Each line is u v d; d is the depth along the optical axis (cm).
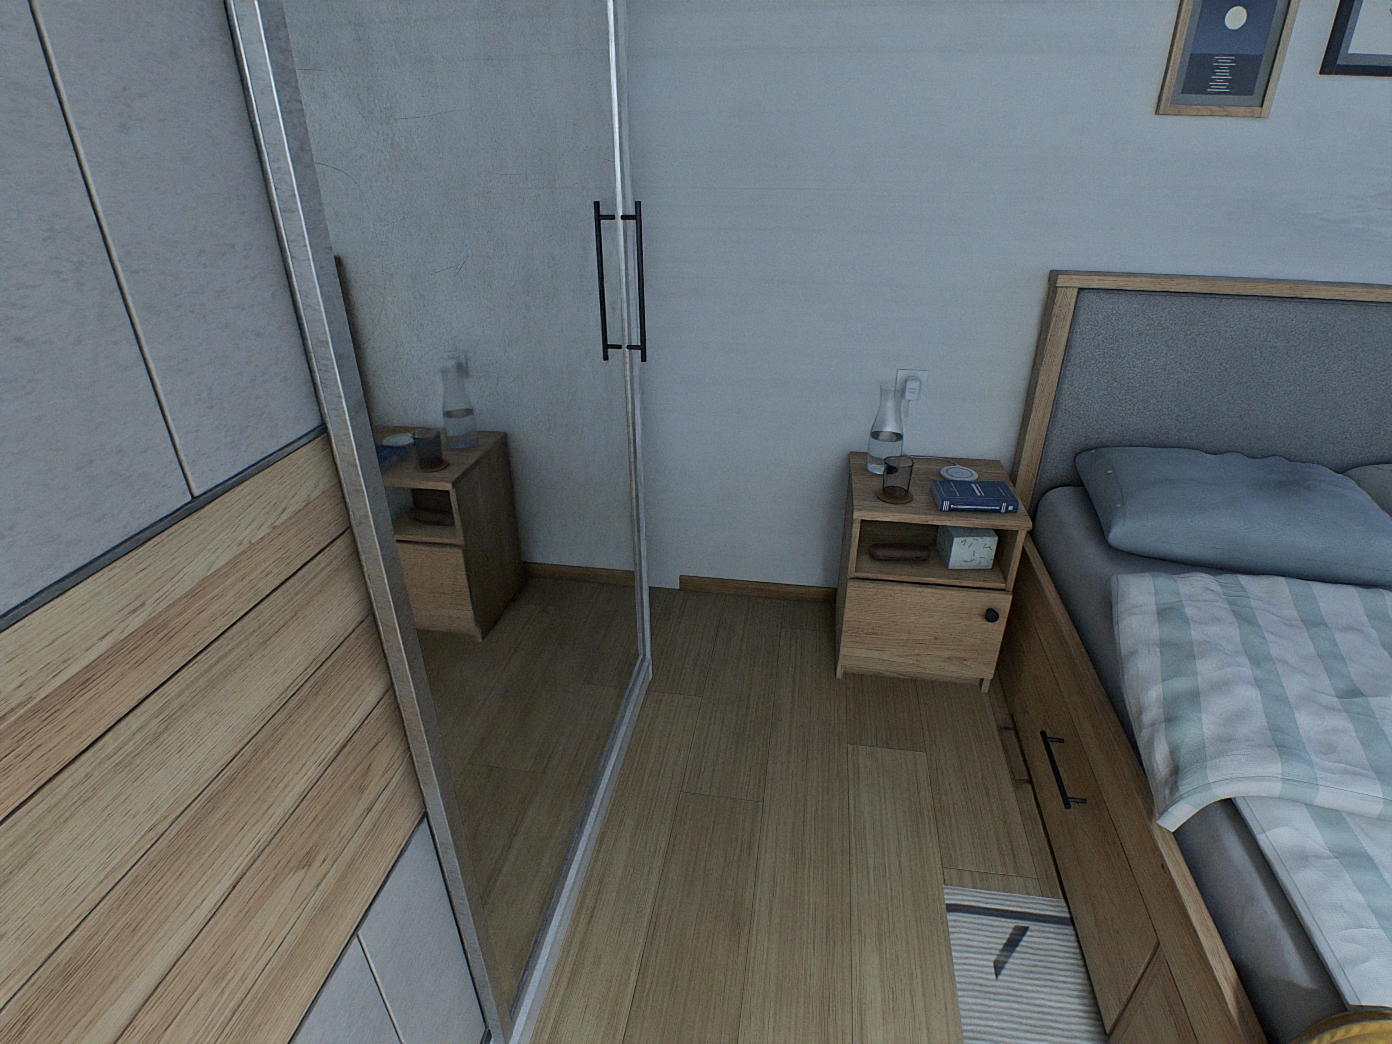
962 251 182.3
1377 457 180.0
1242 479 160.7
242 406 55.2
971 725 186.7
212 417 52.4
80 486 42.7
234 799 56.8
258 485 57.4
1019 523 171.2
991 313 188.0
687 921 140.1
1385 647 116.6
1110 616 144.1
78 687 43.2
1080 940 132.7
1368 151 157.6
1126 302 173.9
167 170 46.8
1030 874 148.2
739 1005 126.0
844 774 172.7
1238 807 97.6
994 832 157.5
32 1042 40.9
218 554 53.8
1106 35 156.6
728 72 172.4
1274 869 88.7
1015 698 185.5
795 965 132.3
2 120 36.5
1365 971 74.7
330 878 70.0
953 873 148.8
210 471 52.6
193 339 50.1
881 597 186.9
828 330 197.0
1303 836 90.1
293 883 64.5
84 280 41.9
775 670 206.8
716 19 167.6
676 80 174.9
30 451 39.6
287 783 63.0
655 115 179.3
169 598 49.6
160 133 46.0
